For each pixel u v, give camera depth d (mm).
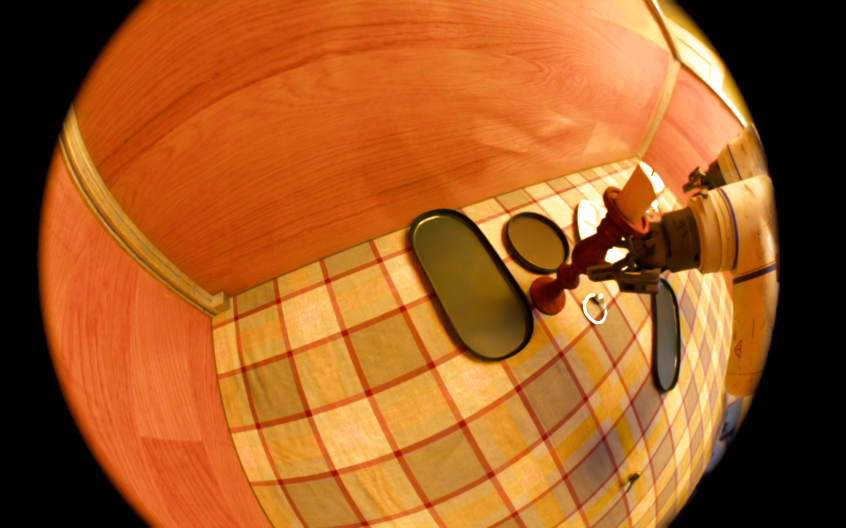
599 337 321
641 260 183
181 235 225
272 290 380
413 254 421
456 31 187
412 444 254
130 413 68
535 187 533
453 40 197
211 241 265
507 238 423
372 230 424
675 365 244
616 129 493
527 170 482
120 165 97
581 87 313
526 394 285
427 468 233
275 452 230
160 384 147
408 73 221
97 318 70
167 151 141
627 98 376
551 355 315
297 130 223
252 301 367
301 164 260
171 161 152
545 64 253
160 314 202
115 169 92
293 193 287
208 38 83
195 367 240
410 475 227
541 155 456
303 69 169
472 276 392
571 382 286
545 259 408
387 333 344
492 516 176
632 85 331
